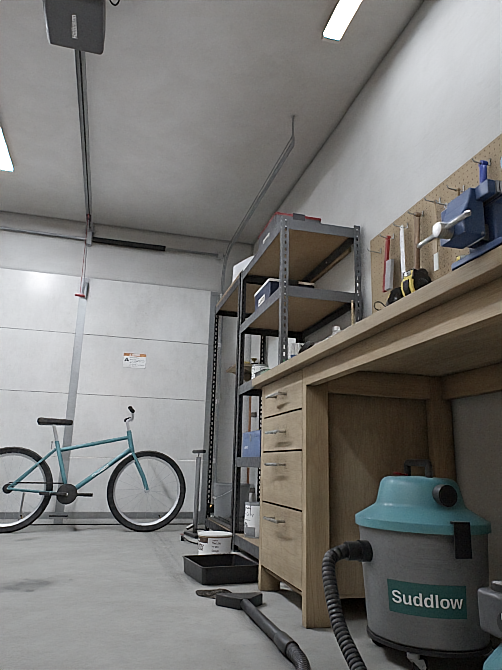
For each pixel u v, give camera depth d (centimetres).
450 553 146.5
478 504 192.8
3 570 260.4
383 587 151.9
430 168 242.2
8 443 448.5
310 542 185.6
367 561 157.1
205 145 383.2
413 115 261.3
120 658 147.9
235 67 308.0
